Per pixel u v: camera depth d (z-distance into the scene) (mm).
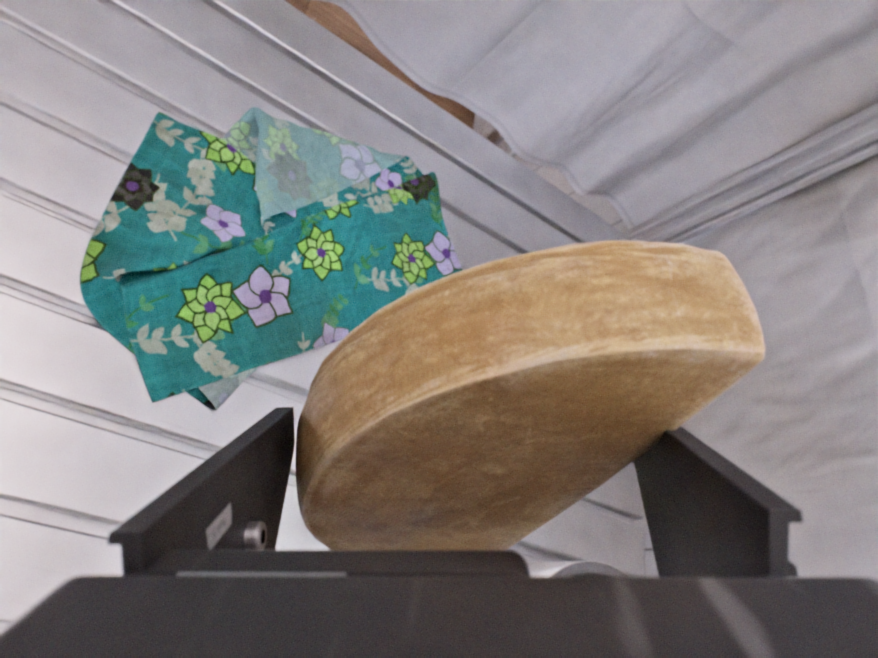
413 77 615
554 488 153
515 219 645
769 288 622
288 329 446
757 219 661
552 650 61
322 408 138
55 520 348
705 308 116
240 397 418
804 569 512
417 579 76
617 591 72
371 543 176
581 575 430
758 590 71
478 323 118
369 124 565
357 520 161
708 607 68
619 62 569
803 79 578
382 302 511
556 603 70
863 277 558
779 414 573
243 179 466
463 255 584
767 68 561
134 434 385
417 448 133
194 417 397
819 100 586
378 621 67
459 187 610
